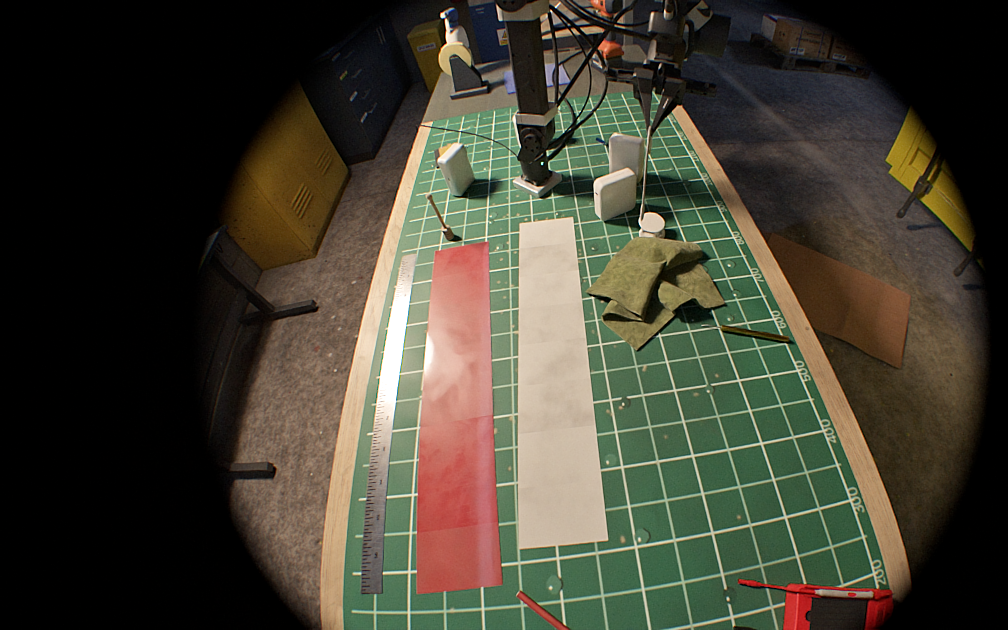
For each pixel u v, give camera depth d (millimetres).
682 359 553
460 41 1058
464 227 743
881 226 1929
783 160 2286
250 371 1663
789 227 1944
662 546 423
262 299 1688
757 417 499
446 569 420
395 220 776
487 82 1105
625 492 459
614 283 625
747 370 537
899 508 1174
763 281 623
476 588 408
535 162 726
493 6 2618
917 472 1232
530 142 674
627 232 704
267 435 1473
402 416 531
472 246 710
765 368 537
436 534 442
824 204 2039
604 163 831
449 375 562
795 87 2911
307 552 1211
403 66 3149
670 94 477
